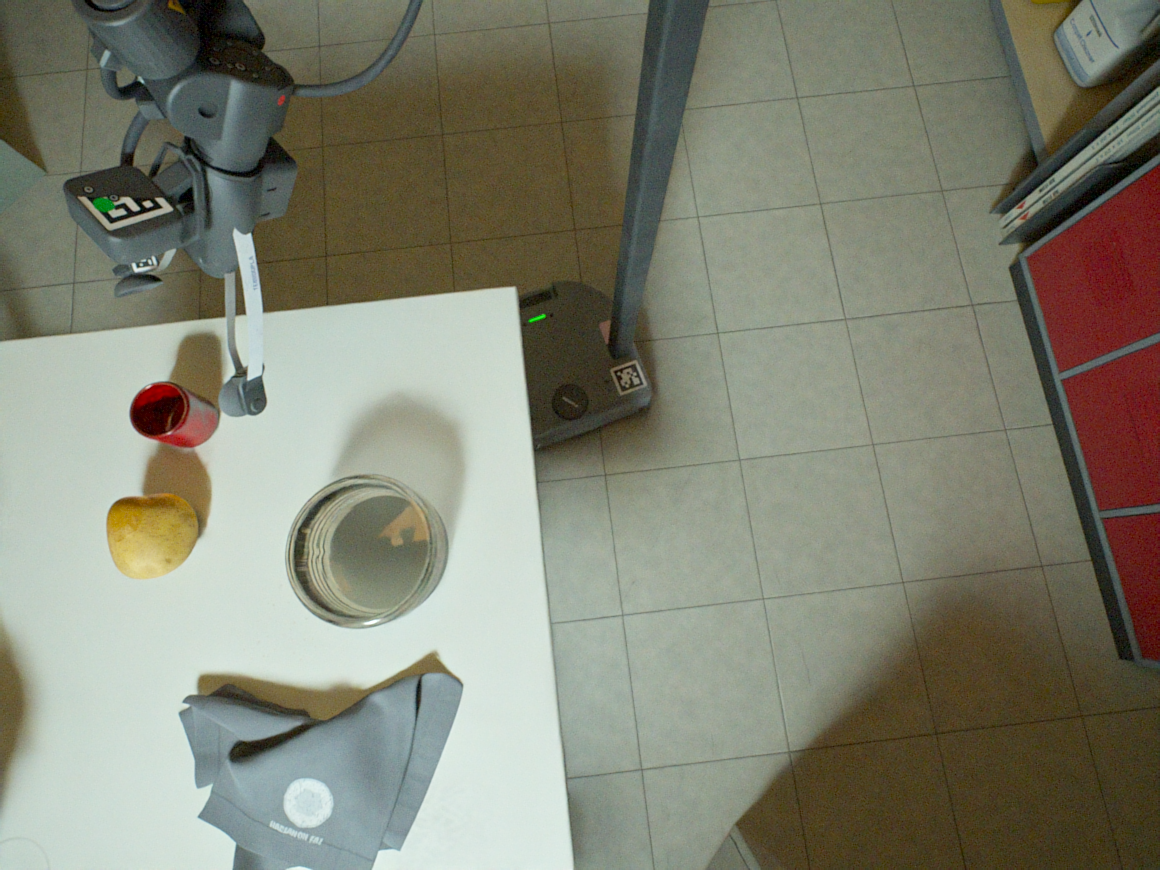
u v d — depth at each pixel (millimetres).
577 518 1385
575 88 1619
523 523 648
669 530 1378
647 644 1327
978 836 1245
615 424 1429
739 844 1181
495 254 1521
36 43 1661
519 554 642
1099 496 1292
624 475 1404
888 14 1661
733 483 1399
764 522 1380
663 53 529
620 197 1552
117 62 345
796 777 1270
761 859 1129
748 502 1389
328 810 581
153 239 395
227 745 598
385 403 677
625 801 1263
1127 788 1262
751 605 1343
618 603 1345
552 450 1418
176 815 592
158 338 694
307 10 1677
